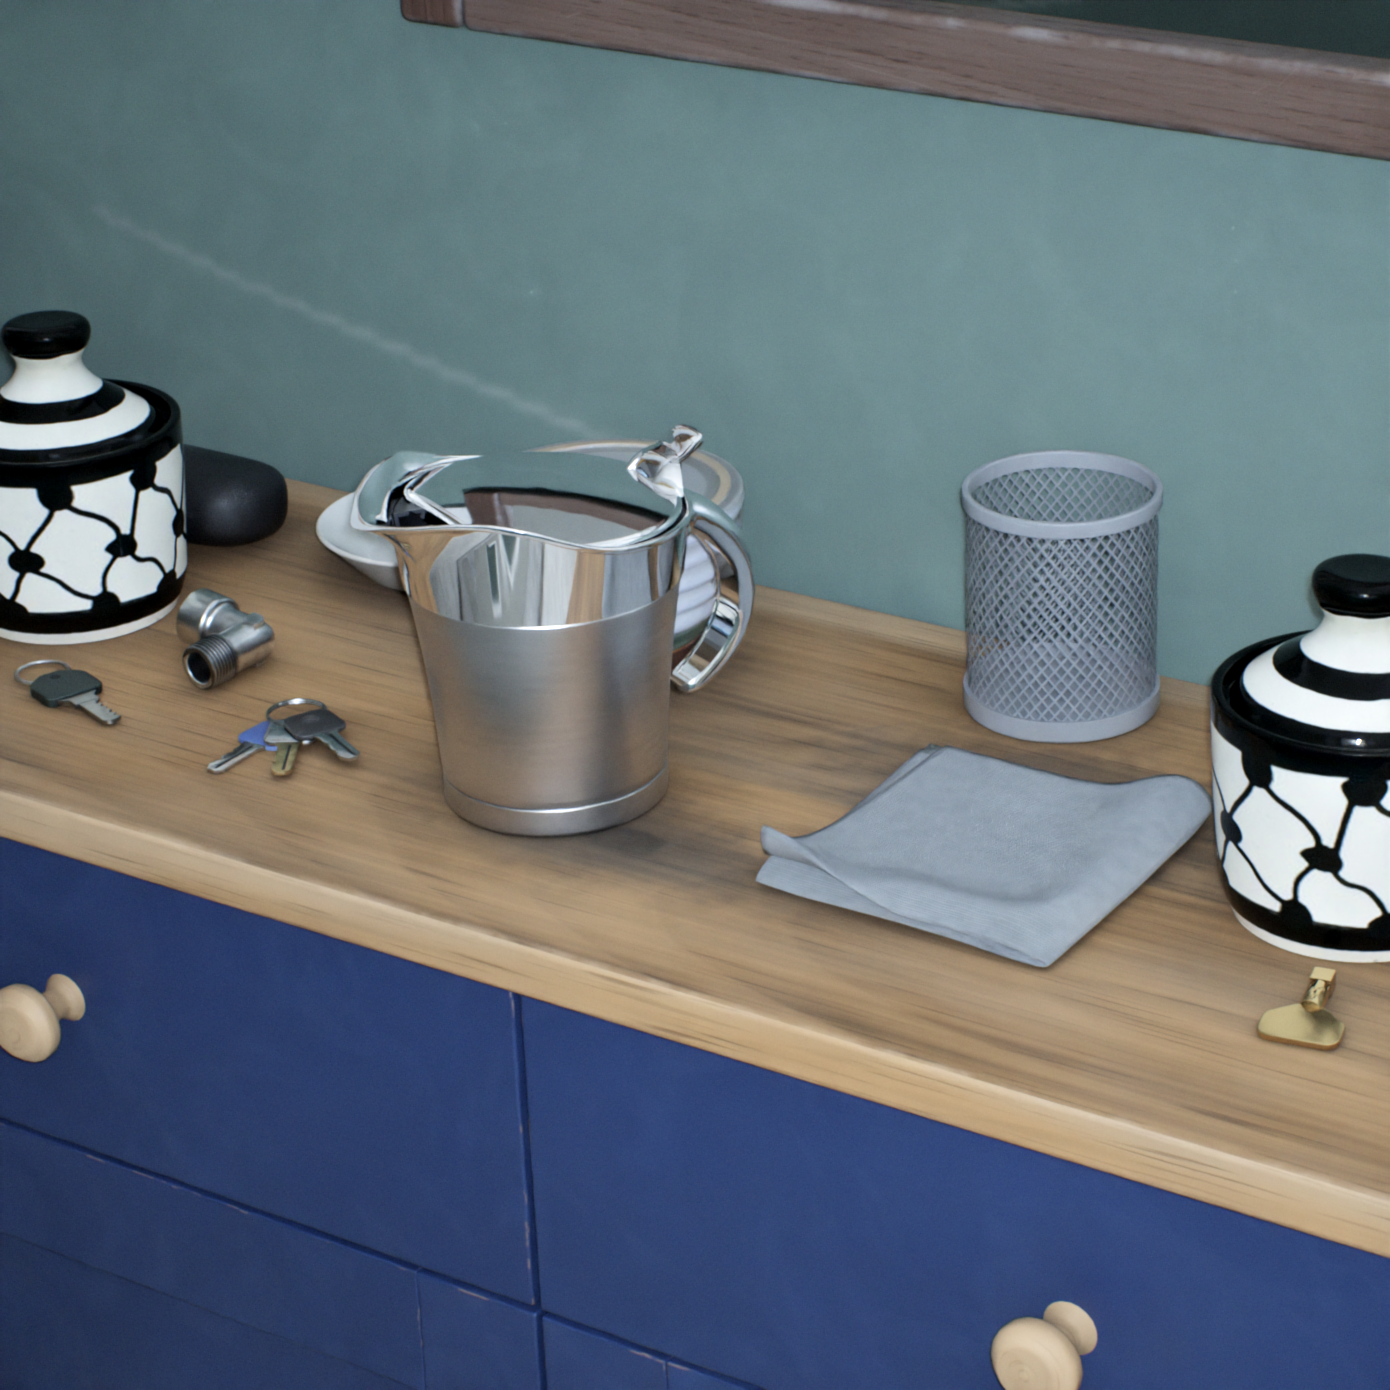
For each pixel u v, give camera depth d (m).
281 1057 1.520
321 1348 1.577
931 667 1.609
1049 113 1.543
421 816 1.498
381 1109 1.498
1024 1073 1.301
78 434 1.633
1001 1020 1.335
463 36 1.699
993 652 1.595
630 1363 1.473
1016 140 1.557
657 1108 1.412
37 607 1.651
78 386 1.647
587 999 1.390
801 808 1.492
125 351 1.896
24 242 1.907
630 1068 1.411
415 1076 1.480
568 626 1.428
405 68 1.725
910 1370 1.390
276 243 1.811
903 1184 1.356
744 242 1.655
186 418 1.890
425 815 1.499
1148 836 1.434
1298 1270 1.270
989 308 1.596
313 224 1.793
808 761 1.530
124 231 1.864
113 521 1.639
